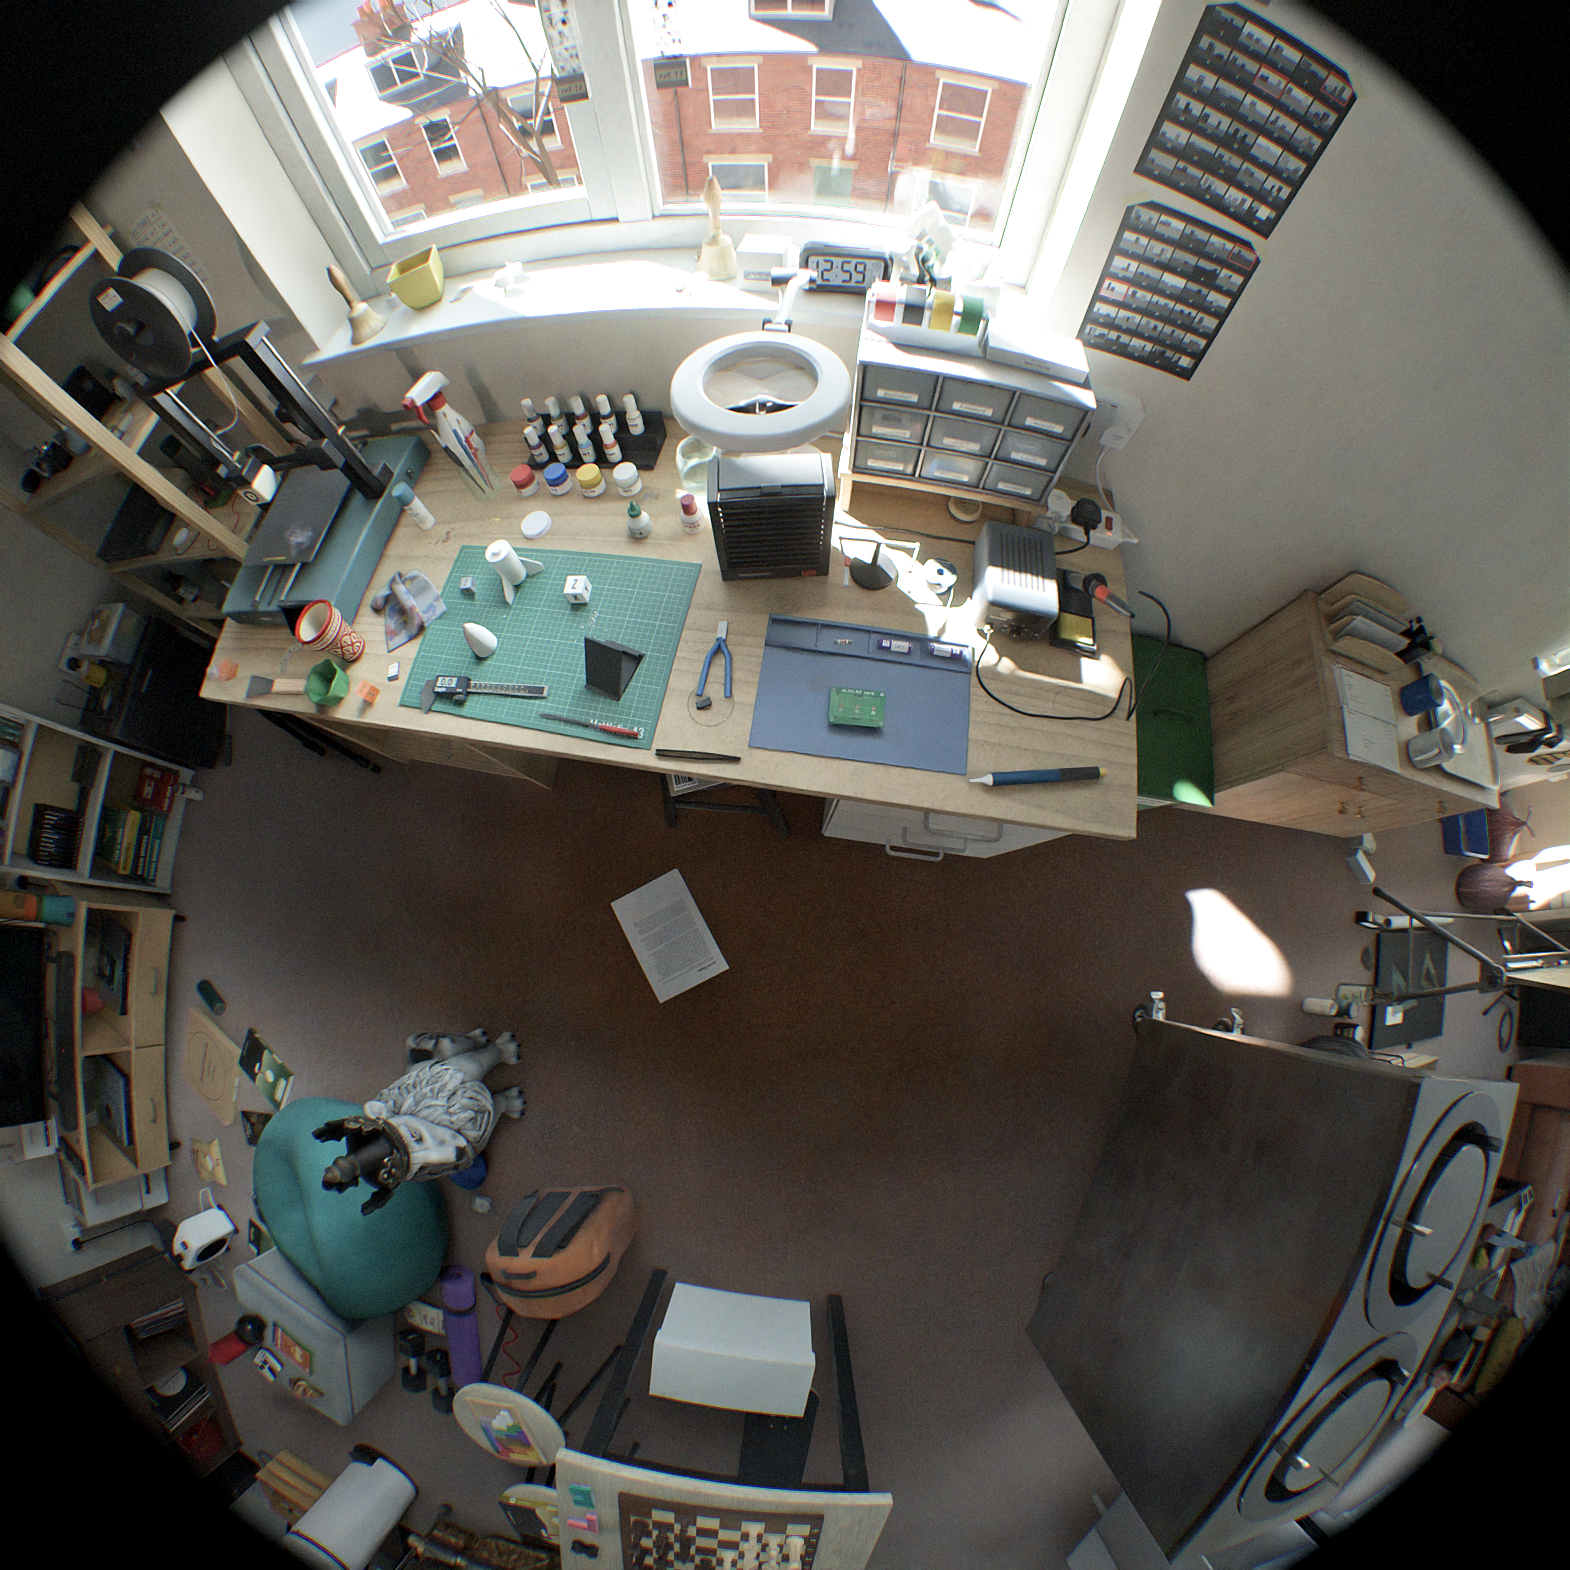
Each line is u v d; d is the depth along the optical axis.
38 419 0.470
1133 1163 1.027
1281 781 1.063
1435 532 0.618
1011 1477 0.963
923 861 1.477
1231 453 0.702
